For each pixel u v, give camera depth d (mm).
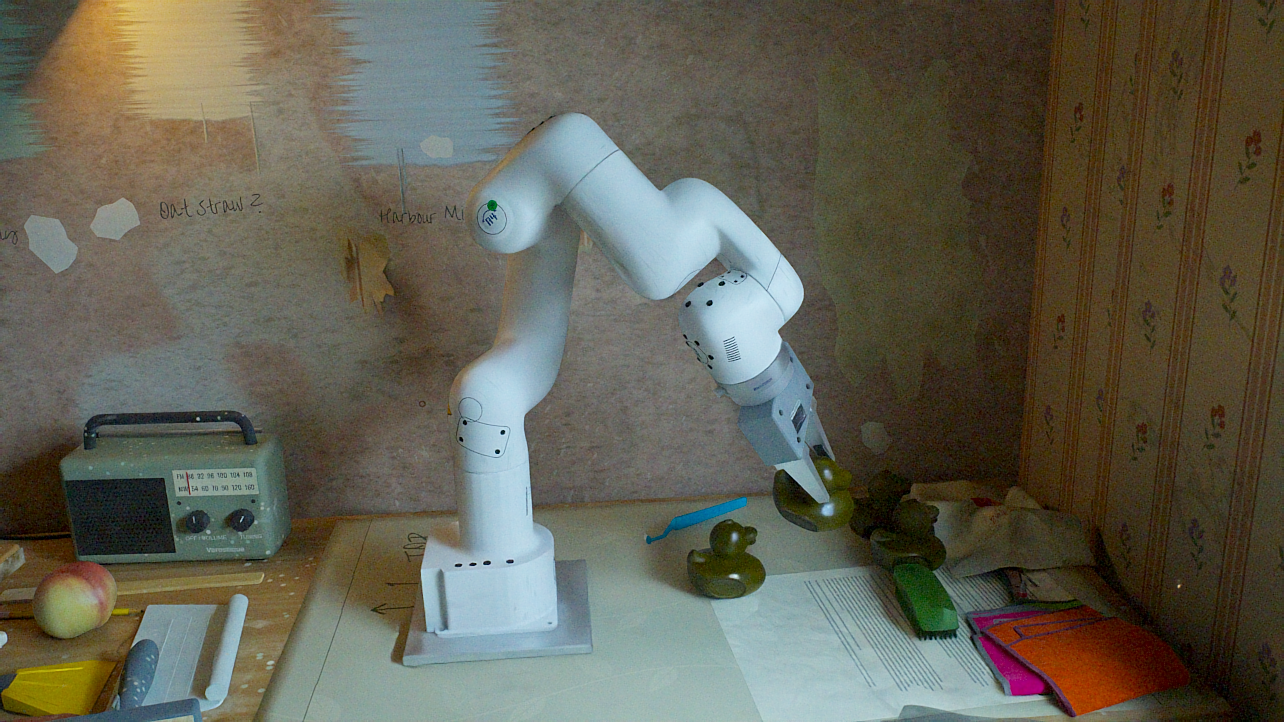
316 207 1403
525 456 1176
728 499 1520
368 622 1229
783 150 1428
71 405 1450
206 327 1435
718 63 1391
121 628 1232
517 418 1151
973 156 1450
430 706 1073
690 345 1064
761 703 1062
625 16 1367
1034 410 1519
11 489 1476
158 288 1416
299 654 1169
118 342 1432
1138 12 1204
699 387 1511
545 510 1502
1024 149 1452
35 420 1452
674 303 1475
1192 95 1111
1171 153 1153
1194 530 1145
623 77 1387
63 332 1423
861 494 1523
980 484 1545
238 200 1393
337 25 1344
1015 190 1467
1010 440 1569
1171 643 1199
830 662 1127
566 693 1087
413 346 1464
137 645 1130
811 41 1392
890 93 1418
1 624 1248
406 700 1084
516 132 1396
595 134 1040
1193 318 1128
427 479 1518
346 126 1377
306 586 1314
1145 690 1045
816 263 1474
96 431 1463
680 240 1030
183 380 1452
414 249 1427
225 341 1442
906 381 1531
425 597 1171
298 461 1496
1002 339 1525
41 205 1376
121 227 1390
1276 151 987
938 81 1419
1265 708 1041
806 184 1443
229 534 1358
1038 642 1114
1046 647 1105
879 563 1296
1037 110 1439
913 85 1418
